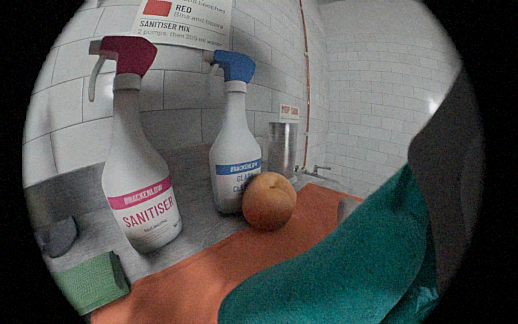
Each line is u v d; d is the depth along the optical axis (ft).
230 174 0.648
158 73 0.731
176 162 0.949
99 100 0.468
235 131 0.651
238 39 1.104
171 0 0.477
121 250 0.342
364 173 3.200
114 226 0.456
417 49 0.996
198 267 0.382
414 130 1.880
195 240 0.516
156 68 0.706
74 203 0.358
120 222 0.310
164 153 0.867
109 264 0.215
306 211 0.724
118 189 0.295
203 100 1.065
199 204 0.796
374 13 1.369
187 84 0.924
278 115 1.852
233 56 0.544
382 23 1.392
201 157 1.099
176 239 0.501
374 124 2.741
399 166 2.370
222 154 0.617
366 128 2.939
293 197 0.548
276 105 1.777
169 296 0.242
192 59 0.878
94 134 0.496
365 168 3.159
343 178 3.721
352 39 2.331
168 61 0.749
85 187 0.439
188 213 0.699
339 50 2.767
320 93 2.911
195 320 0.188
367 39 2.010
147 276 0.280
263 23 1.247
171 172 0.932
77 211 0.373
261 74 1.458
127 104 0.314
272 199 0.495
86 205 0.439
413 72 1.419
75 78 0.256
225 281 0.341
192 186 1.027
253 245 0.490
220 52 0.502
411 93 1.686
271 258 0.442
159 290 0.250
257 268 0.399
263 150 1.774
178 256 0.415
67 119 0.296
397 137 2.308
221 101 1.193
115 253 0.312
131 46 0.241
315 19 2.288
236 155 0.638
